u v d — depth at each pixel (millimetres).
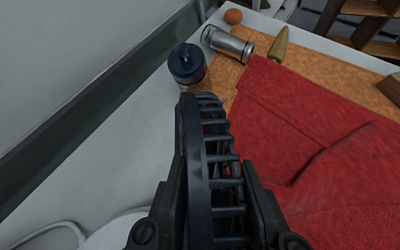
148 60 777
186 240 91
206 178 84
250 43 355
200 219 75
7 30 320
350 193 205
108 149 307
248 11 502
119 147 305
